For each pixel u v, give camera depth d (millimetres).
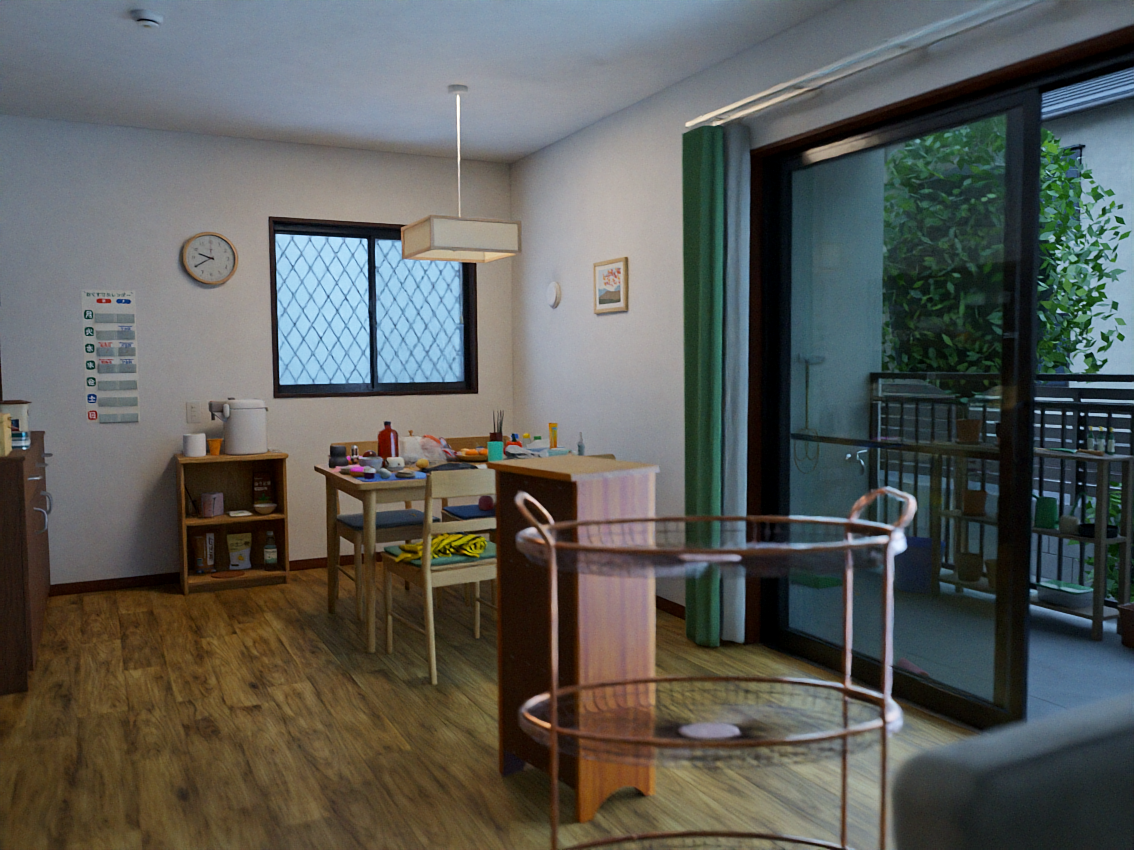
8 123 4499
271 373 5132
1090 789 1018
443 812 2399
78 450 4718
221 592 4753
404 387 5570
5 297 4535
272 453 4889
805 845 2219
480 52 3667
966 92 2815
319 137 5012
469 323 5726
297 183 5139
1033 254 2663
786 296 3618
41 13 3213
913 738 2842
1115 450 6744
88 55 3653
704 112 3911
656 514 4368
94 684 3385
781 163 3615
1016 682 2766
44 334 4620
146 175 4790
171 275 4872
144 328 4827
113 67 3803
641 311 4419
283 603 4524
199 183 4909
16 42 3497
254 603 4528
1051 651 3676
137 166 4769
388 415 5449
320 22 3329
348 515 4460
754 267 3708
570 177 5013
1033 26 2545
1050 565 7190
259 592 4748
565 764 2370
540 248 5379
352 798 2480
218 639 3935
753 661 3590
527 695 2490
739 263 3638
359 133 4934
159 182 4820
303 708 3135
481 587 4819
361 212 5310
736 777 2587
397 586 4855
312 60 3744
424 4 3171
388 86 4105
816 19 3295
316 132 4904
